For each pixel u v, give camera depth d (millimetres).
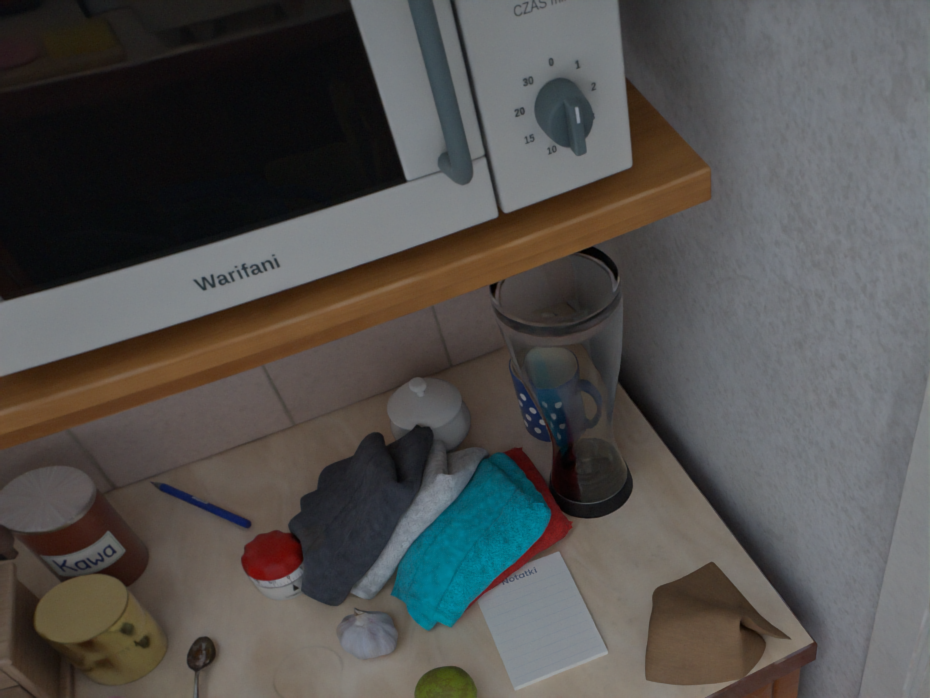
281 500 1220
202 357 719
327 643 1107
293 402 1258
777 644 1086
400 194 714
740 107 818
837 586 1050
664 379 1247
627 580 1139
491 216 759
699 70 852
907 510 826
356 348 1245
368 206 709
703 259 997
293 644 1108
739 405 1072
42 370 706
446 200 733
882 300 751
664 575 1141
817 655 1192
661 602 1080
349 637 1062
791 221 819
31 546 1077
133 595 1067
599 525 1184
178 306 698
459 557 1094
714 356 1076
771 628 1053
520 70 695
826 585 1075
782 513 1096
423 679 1018
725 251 947
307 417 1283
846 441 894
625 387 1405
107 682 1082
